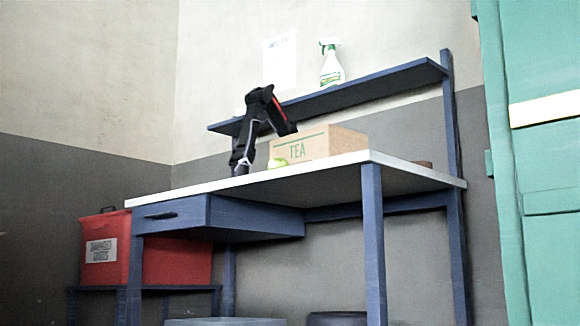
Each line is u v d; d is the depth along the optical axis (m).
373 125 2.216
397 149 2.120
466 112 1.954
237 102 2.817
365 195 1.481
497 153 1.136
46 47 2.663
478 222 1.854
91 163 2.738
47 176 2.560
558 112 1.036
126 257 2.294
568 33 1.053
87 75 2.803
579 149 0.998
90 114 2.779
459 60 2.008
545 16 1.089
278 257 2.437
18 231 2.421
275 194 1.957
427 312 1.920
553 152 1.027
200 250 2.583
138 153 2.953
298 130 2.492
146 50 3.108
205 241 2.612
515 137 1.080
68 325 2.449
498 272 1.780
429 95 2.067
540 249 1.012
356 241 2.173
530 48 1.097
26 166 2.495
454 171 1.893
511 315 1.061
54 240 2.534
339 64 2.259
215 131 2.633
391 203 2.014
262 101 2.081
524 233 1.037
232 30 2.951
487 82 1.178
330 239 2.261
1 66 2.486
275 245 2.462
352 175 1.650
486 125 1.895
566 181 1.003
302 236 2.365
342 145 1.761
